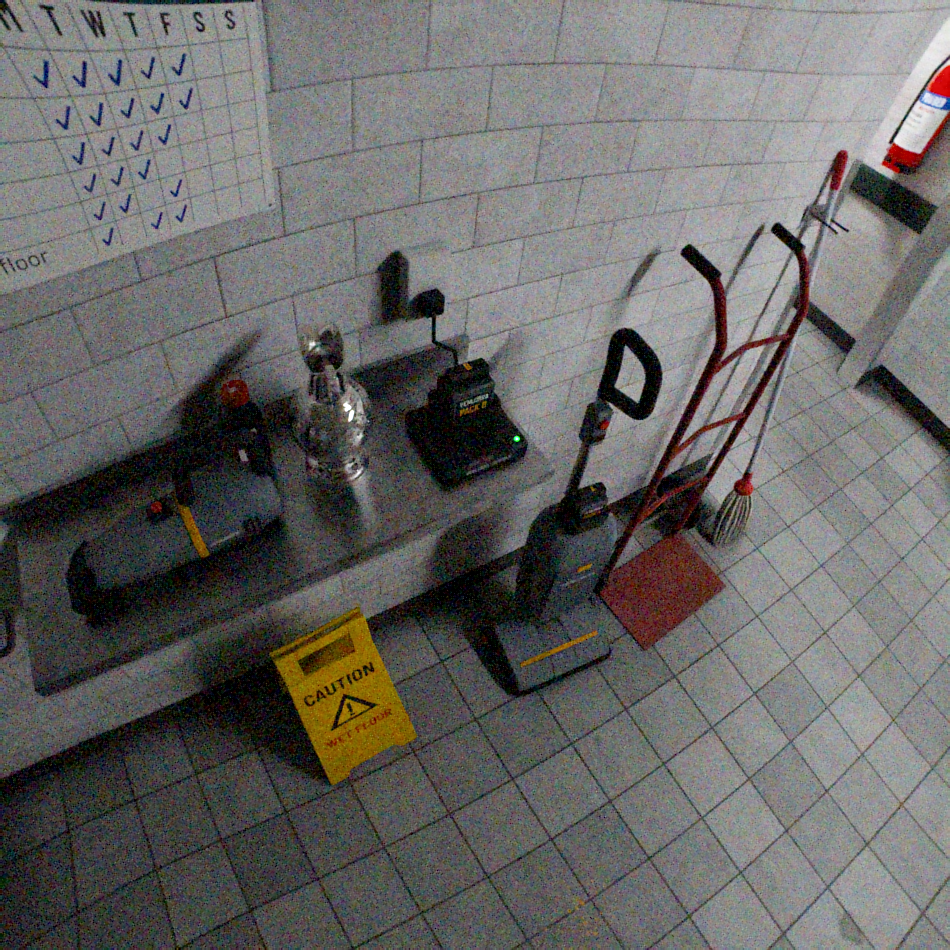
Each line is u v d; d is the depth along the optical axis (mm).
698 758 1636
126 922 1210
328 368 714
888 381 2781
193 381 826
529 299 1093
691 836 1492
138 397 786
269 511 788
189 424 879
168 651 1287
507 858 1431
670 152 976
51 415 713
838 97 1071
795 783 1595
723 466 2340
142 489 857
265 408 924
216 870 1312
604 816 1519
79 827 1316
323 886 1331
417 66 648
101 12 446
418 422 952
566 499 1355
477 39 655
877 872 1439
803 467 2391
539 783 1566
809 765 1631
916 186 2270
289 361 905
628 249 1126
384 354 1006
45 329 626
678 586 1982
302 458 925
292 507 869
